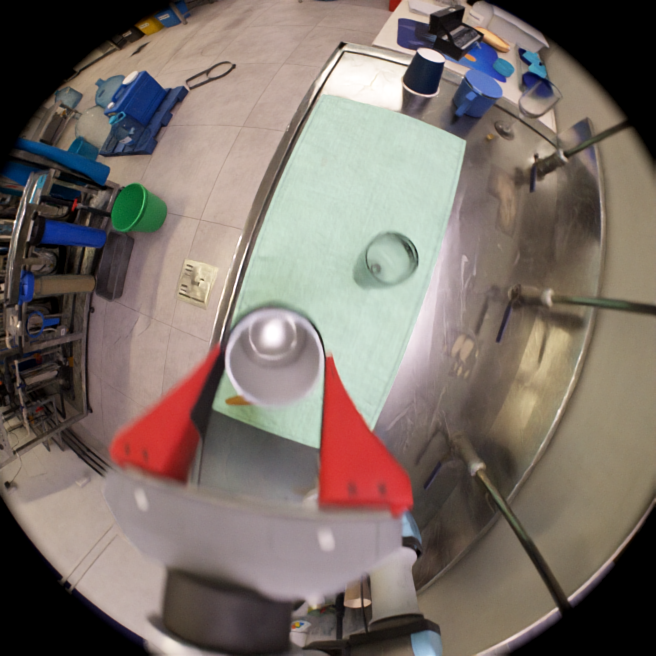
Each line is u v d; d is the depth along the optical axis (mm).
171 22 788
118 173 1189
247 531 75
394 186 432
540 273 439
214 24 923
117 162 1175
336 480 99
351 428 122
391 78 387
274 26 959
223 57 1029
